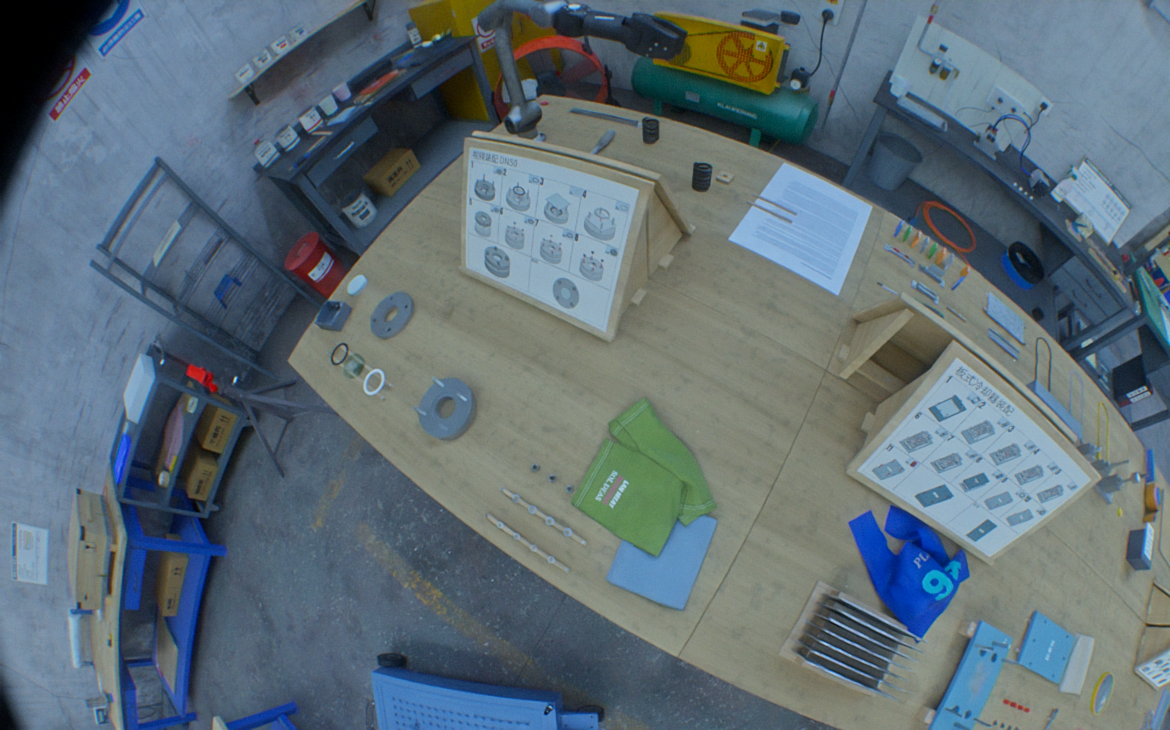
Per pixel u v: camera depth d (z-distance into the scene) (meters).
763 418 0.758
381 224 1.718
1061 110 0.771
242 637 1.273
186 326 0.917
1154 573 0.627
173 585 1.085
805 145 2.080
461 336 0.804
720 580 0.684
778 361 0.789
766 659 0.647
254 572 1.379
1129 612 0.606
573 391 0.770
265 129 0.946
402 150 1.693
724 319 0.812
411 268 0.859
